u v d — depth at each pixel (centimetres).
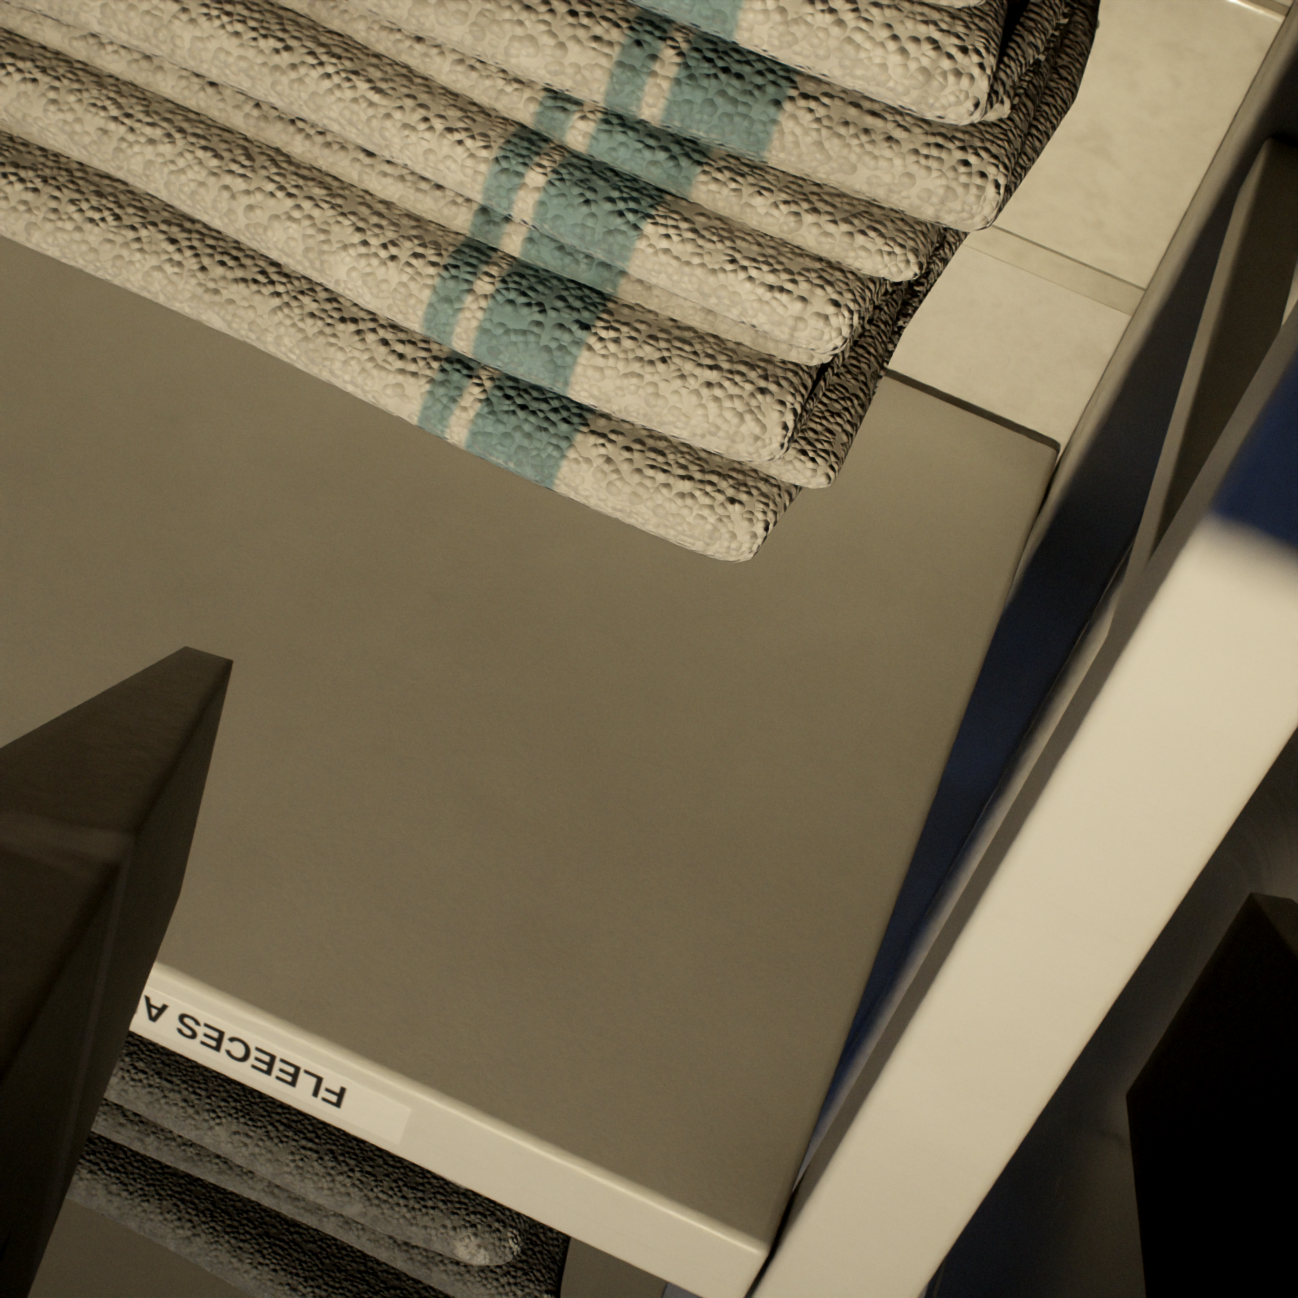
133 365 64.3
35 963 5.4
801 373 39.6
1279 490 34.2
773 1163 50.1
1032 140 39.6
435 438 65.5
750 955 54.4
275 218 39.3
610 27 36.8
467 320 39.0
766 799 58.4
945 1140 44.6
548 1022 51.3
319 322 41.1
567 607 61.7
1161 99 66.9
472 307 39.0
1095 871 39.5
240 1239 59.5
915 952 89.6
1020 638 75.3
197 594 58.2
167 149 39.6
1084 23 43.6
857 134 36.7
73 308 65.4
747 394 38.9
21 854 5.8
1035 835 39.5
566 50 36.7
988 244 71.1
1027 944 41.0
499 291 39.0
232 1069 50.6
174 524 59.9
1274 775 54.6
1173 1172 7.7
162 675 6.8
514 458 40.9
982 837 85.1
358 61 38.2
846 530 67.6
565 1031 51.2
